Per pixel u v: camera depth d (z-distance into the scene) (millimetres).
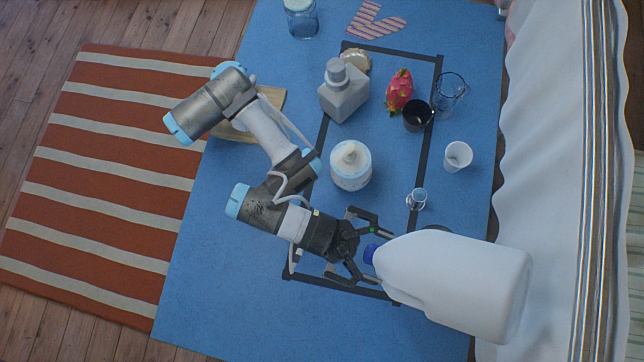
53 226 1914
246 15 2214
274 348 970
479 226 1027
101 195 1946
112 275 1823
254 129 759
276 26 1245
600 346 417
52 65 2220
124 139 2030
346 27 1227
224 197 1091
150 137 2022
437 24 1213
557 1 816
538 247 706
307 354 961
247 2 2242
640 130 1877
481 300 550
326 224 681
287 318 990
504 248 597
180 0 2286
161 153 1991
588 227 463
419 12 1229
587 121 516
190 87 2092
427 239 644
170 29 2226
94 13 2313
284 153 760
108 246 1866
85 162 2007
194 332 991
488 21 1207
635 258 1163
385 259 679
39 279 1833
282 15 1256
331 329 976
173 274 1038
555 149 711
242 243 1052
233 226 1066
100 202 1936
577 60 690
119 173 1975
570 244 586
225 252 1047
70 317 1779
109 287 1806
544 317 646
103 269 1834
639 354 1085
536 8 929
